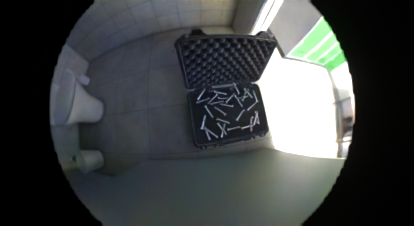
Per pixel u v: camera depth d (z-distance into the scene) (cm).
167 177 38.0
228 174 37.2
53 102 26.2
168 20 76.9
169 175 40.2
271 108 74.7
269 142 69.8
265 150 60.8
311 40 47.0
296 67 83.4
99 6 29.5
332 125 70.6
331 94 79.0
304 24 40.1
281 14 58.6
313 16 25.9
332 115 73.2
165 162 60.9
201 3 63.6
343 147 51.6
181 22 82.4
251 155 57.3
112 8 40.8
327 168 13.5
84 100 46.7
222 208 17.6
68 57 44.1
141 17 64.6
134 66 81.8
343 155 46.5
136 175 36.9
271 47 40.9
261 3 37.3
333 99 77.7
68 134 50.8
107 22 51.8
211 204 19.7
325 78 83.5
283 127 71.8
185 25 86.9
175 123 72.6
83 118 50.0
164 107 74.7
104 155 66.3
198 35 34.1
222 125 60.4
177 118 73.2
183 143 70.1
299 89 78.4
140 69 81.0
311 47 55.5
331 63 64.1
